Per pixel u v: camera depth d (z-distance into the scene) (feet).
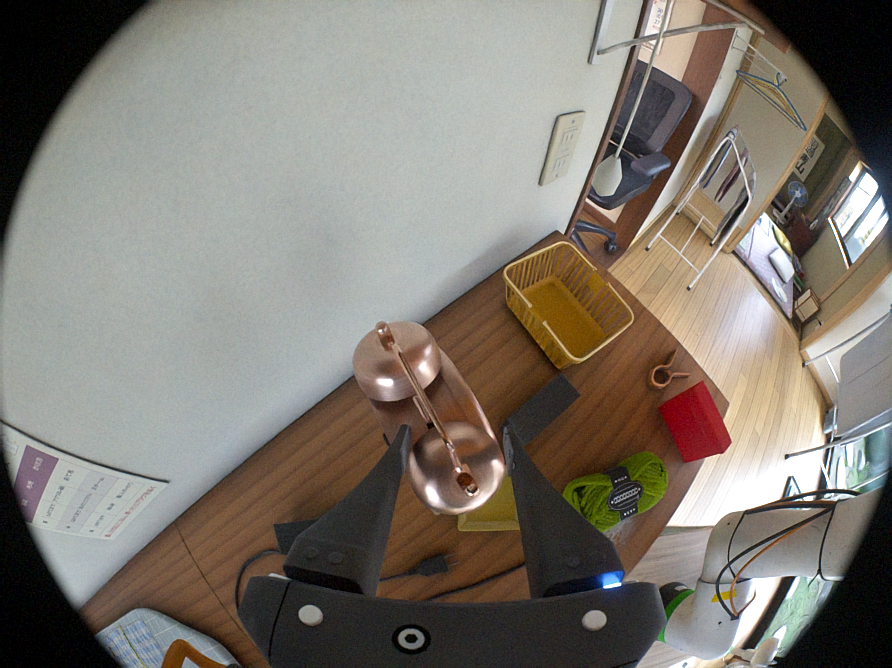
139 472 0.719
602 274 1.816
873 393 1.420
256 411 1.110
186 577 0.934
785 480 3.234
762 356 4.421
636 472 1.138
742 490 3.302
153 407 0.659
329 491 1.253
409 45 0.481
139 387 0.580
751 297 5.101
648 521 1.196
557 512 0.299
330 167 0.640
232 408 0.980
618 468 1.176
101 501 0.554
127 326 0.464
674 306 4.777
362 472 1.301
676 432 1.337
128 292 0.426
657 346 1.614
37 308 0.202
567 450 1.365
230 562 1.035
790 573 0.429
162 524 1.005
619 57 0.871
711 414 1.100
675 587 1.364
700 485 3.428
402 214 0.945
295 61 0.370
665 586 1.430
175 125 0.298
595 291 1.531
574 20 0.597
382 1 0.344
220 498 1.176
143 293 0.464
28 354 0.198
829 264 4.067
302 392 1.275
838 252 3.564
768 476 3.336
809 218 5.610
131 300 0.443
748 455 3.560
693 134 2.951
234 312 0.731
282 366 1.054
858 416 1.742
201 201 0.458
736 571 0.811
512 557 1.153
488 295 1.709
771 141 2.841
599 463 1.335
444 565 1.089
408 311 1.438
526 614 0.170
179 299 0.561
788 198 7.814
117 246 0.346
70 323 0.307
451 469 0.464
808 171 5.675
